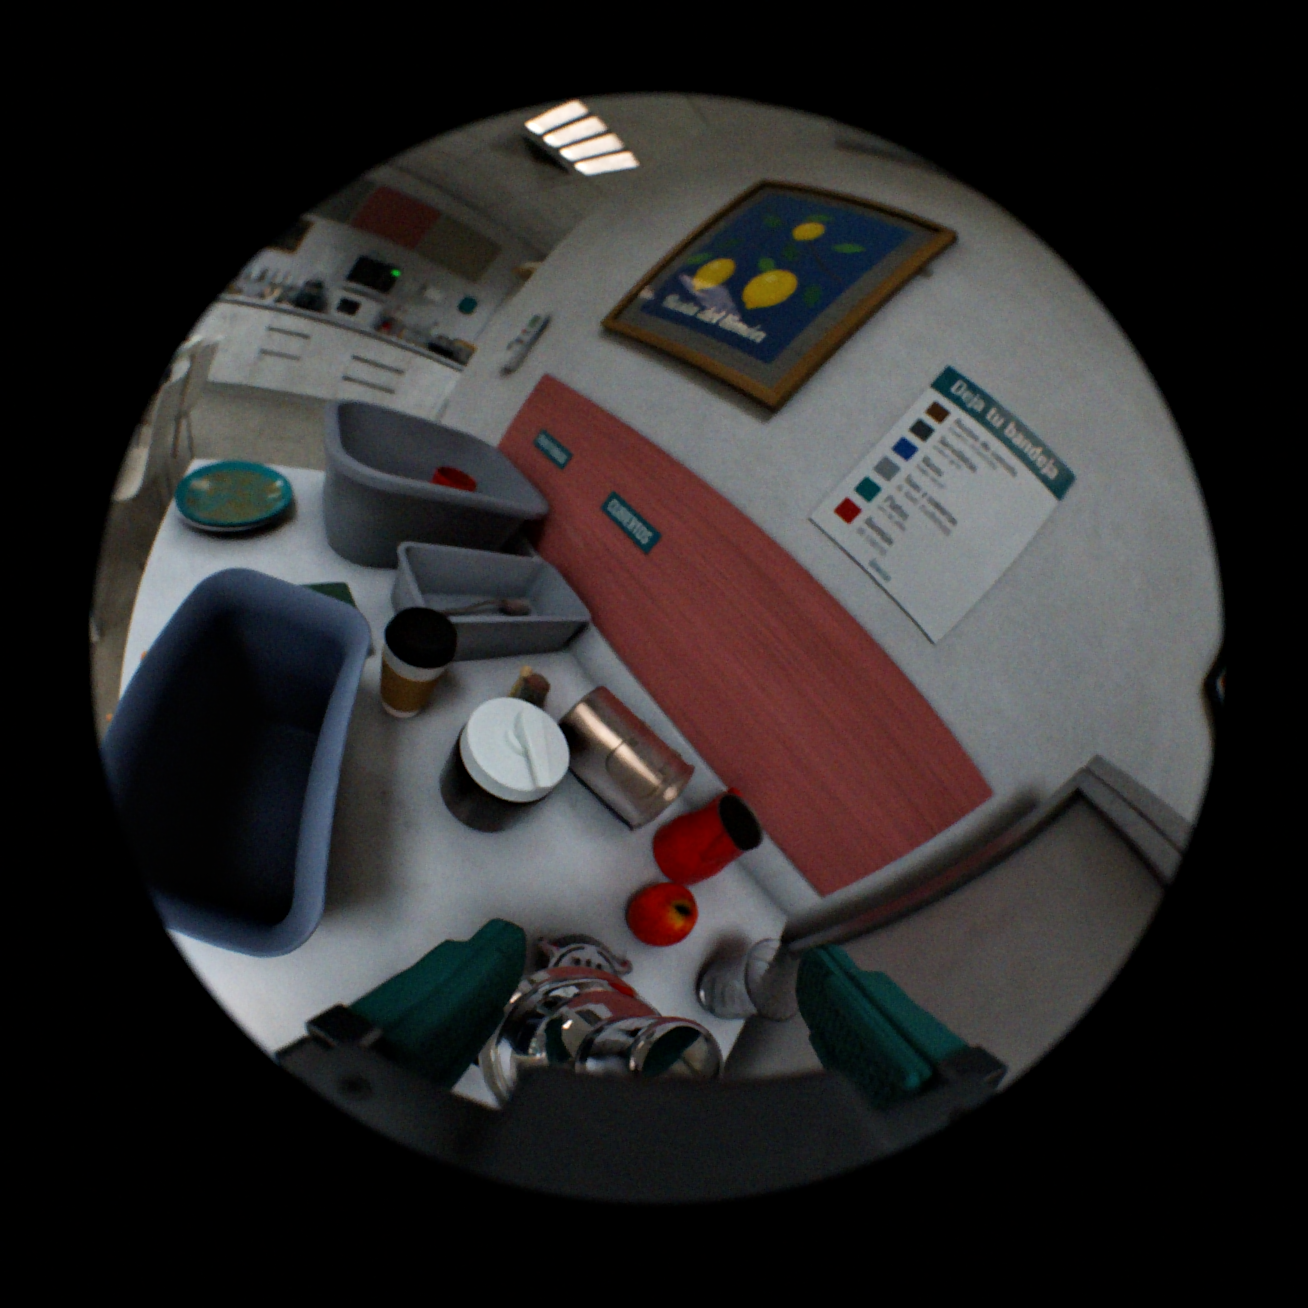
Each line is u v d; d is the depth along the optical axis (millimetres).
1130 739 185
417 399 2718
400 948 159
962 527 301
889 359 306
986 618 299
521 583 550
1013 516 265
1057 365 179
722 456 436
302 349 1438
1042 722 264
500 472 592
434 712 331
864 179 202
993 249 153
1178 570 125
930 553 324
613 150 599
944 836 327
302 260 859
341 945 131
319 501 384
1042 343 180
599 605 548
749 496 425
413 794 257
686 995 254
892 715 357
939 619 326
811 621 398
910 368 296
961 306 229
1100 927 72
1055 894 136
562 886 286
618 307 468
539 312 595
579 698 504
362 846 195
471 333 2843
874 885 372
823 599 389
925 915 257
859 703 376
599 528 537
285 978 83
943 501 308
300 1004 77
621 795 350
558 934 246
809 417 373
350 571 361
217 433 958
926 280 241
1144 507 150
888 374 312
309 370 1646
